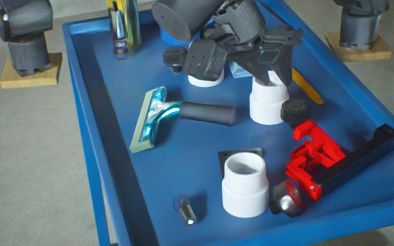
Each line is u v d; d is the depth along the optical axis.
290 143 0.998
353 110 1.061
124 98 1.122
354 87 1.088
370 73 2.731
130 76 1.180
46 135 2.482
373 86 2.650
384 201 0.885
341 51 1.187
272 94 1.014
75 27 1.314
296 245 0.833
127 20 1.234
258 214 0.873
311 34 1.227
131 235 0.854
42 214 2.128
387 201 0.851
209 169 0.957
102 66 1.213
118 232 0.828
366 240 1.969
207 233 0.851
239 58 0.967
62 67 2.891
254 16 0.900
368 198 0.891
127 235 0.823
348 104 1.075
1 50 3.042
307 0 3.323
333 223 0.831
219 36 0.899
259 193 0.859
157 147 1.006
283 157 0.971
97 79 1.177
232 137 1.017
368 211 0.838
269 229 0.820
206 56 0.872
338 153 0.906
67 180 2.261
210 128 1.039
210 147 0.999
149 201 0.907
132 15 1.235
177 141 1.016
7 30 1.110
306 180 0.878
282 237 0.820
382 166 0.944
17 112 2.618
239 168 0.891
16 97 2.709
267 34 0.903
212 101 1.102
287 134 1.017
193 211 0.886
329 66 1.165
